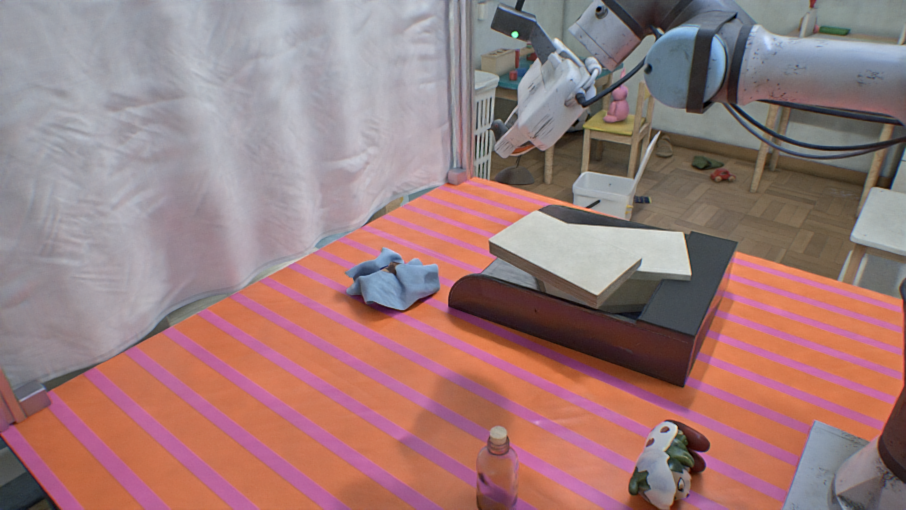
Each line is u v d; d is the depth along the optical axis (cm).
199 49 78.9
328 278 96.2
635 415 69.7
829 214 284.4
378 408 71.4
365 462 64.4
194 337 83.5
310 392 73.8
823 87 44.4
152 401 72.7
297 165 96.4
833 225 274.7
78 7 66.7
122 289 79.2
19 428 68.9
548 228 85.7
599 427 68.2
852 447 63.4
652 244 85.2
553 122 56.3
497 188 125.2
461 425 68.9
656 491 56.6
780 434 66.7
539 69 68.9
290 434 68.0
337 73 96.5
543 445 66.1
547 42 61.4
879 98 42.9
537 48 61.7
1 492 98.0
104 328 78.1
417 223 112.2
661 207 293.0
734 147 345.3
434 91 117.3
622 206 263.9
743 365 76.8
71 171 70.0
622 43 59.3
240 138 87.9
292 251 100.7
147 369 77.8
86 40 68.4
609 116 314.2
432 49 113.5
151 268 84.0
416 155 120.6
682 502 59.4
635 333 73.7
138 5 71.2
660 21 58.3
